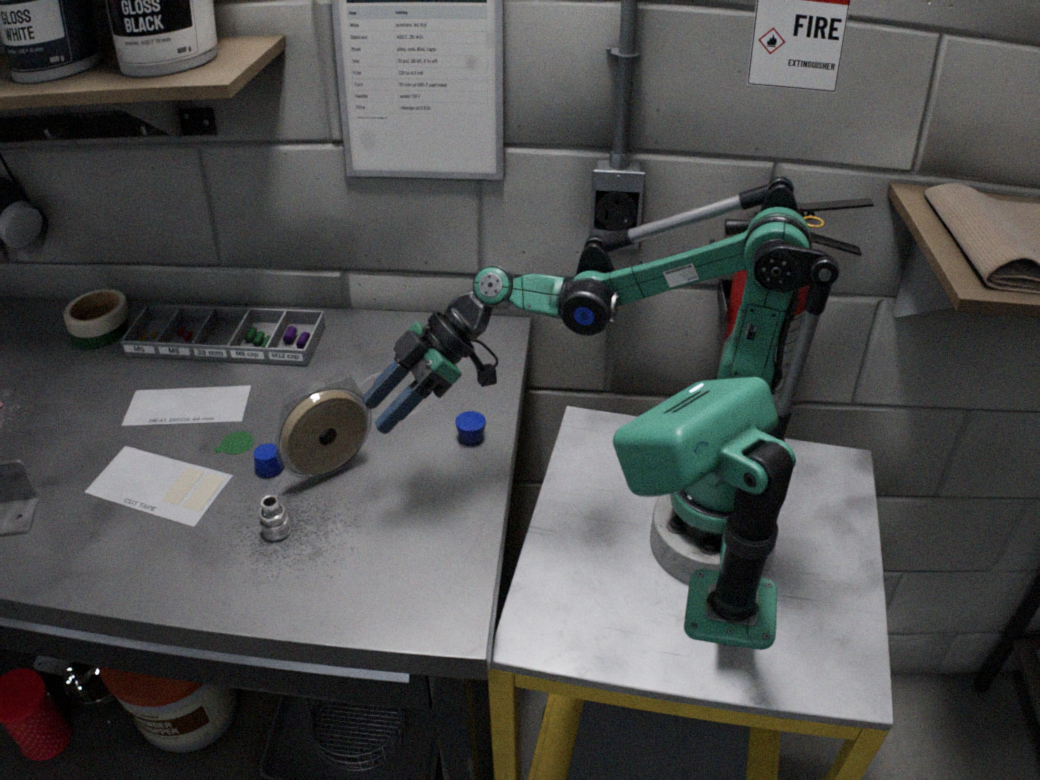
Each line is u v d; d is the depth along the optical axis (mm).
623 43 1030
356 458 1049
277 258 1272
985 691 1770
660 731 1379
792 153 1133
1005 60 1027
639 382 1374
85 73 969
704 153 1143
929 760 1643
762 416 537
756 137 1123
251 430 1083
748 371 855
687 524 986
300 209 1222
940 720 1720
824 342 1309
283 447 965
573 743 1465
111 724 1452
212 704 1398
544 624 940
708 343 1323
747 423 529
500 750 1013
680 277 848
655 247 1231
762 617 581
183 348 1187
